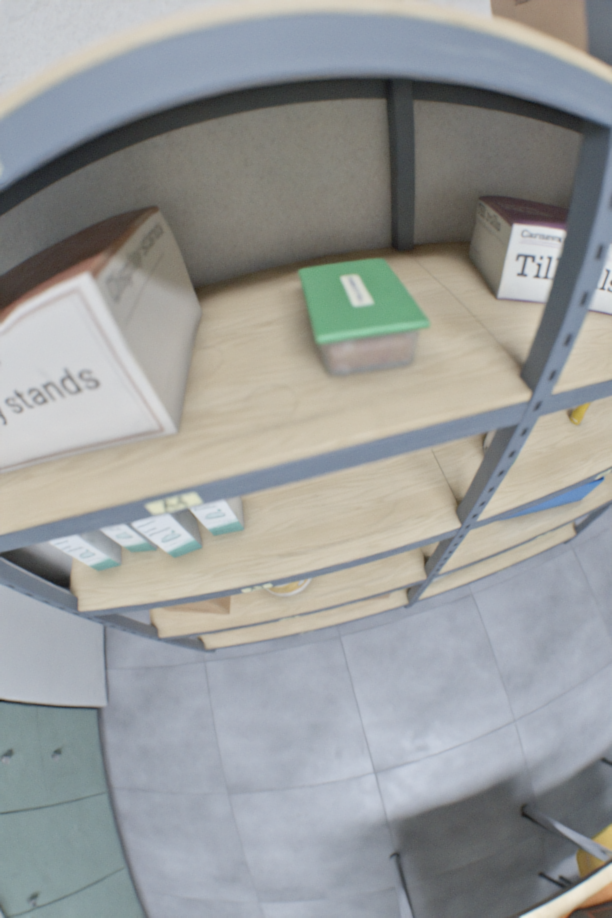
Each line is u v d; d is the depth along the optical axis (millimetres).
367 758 1009
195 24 66
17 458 368
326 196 508
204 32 70
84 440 362
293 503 711
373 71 98
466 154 452
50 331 242
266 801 933
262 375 406
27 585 492
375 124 404
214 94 297
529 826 663
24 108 69
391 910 534
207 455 347
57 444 361
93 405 322
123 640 1384
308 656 1285
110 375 295
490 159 457
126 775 992
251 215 513
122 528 592
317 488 724
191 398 401
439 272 512
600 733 816
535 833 630
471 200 533
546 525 957
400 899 431
